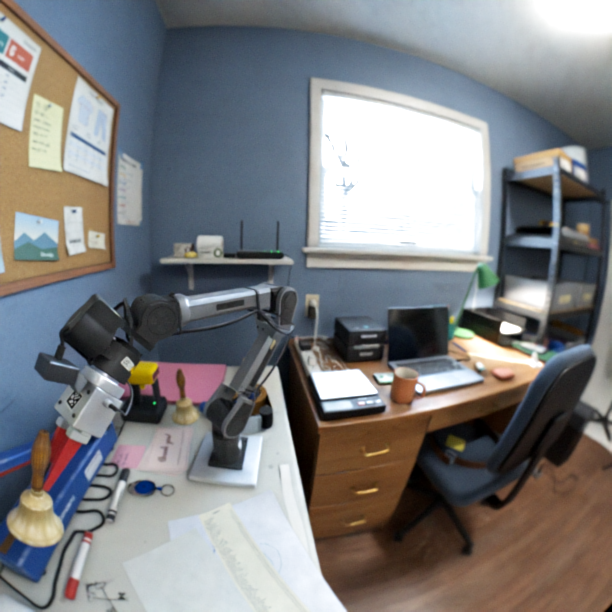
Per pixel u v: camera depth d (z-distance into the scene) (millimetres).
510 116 1208
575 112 967
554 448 861
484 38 777
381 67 1094
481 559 511
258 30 1003
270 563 275
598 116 838
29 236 410
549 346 1201
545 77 829
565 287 983
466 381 761
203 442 542
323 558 693
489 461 494
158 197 1107
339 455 666
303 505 396
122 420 593
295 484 448
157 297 352
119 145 775
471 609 307
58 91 410
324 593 220
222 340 1253
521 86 1021
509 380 747
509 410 829
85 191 605
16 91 288
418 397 685
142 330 316
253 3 835
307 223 1199
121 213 846
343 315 1298
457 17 712
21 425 348
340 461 671
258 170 1135
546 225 1149
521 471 572
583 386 432
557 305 1003
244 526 344
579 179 882
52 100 400
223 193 1136
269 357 531
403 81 1118
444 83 1136
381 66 1093
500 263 1329
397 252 1225
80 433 233
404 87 1124
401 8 766
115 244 819
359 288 1282
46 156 428
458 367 867
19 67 270
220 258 1013
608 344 1133
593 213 1405
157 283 1172
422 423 682
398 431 675
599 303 1374
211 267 1188
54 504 249
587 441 846
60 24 330
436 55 1040
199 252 997
